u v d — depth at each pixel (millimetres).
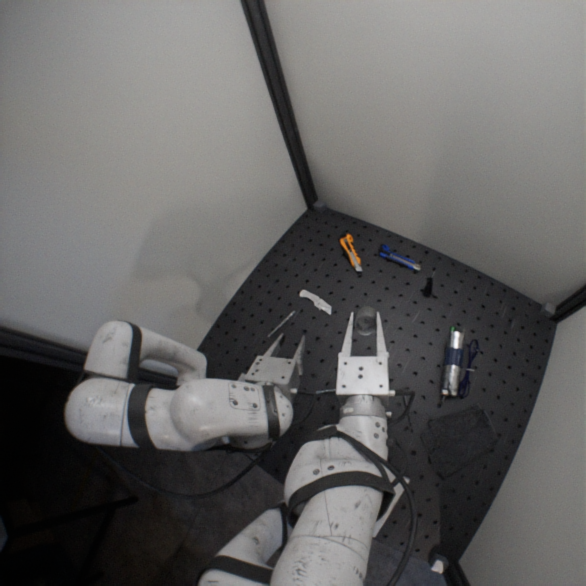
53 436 1170
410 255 841
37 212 187
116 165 275
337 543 157
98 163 243
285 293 792
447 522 542
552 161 379
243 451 292
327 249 854
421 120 449
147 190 360
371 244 860
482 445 590
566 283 629
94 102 187
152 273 465
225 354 715
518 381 682
